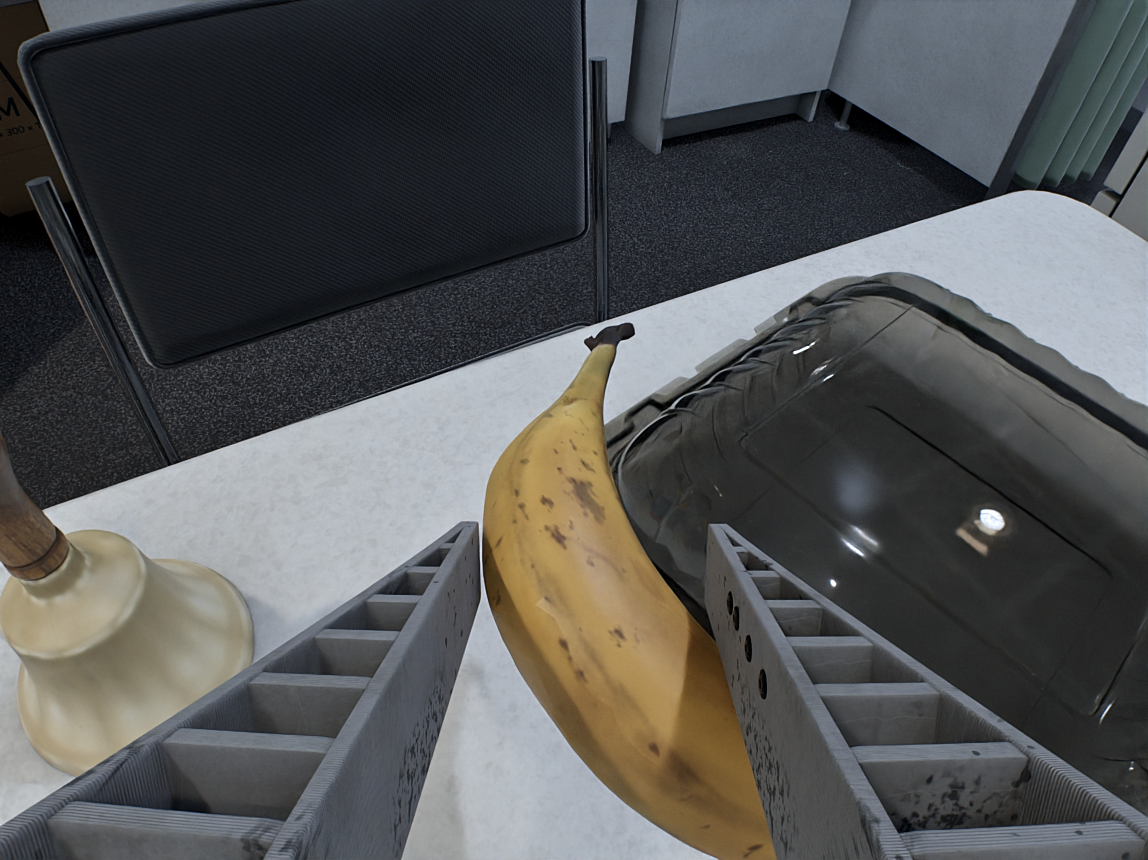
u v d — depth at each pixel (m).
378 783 0.082
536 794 0.229
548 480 0.154
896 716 0.085
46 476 1.191
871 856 0.060
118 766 0.068
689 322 0.388
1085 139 1.779
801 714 0.083
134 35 0.463
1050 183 1.840
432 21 0.555
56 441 1.243
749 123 2.197
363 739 0.077
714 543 0.146
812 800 0.077
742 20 1.826
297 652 0.096
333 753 0.072
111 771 0.068
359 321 1.492
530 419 0.336
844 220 1.855
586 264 1.661
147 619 0.215
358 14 0.527
